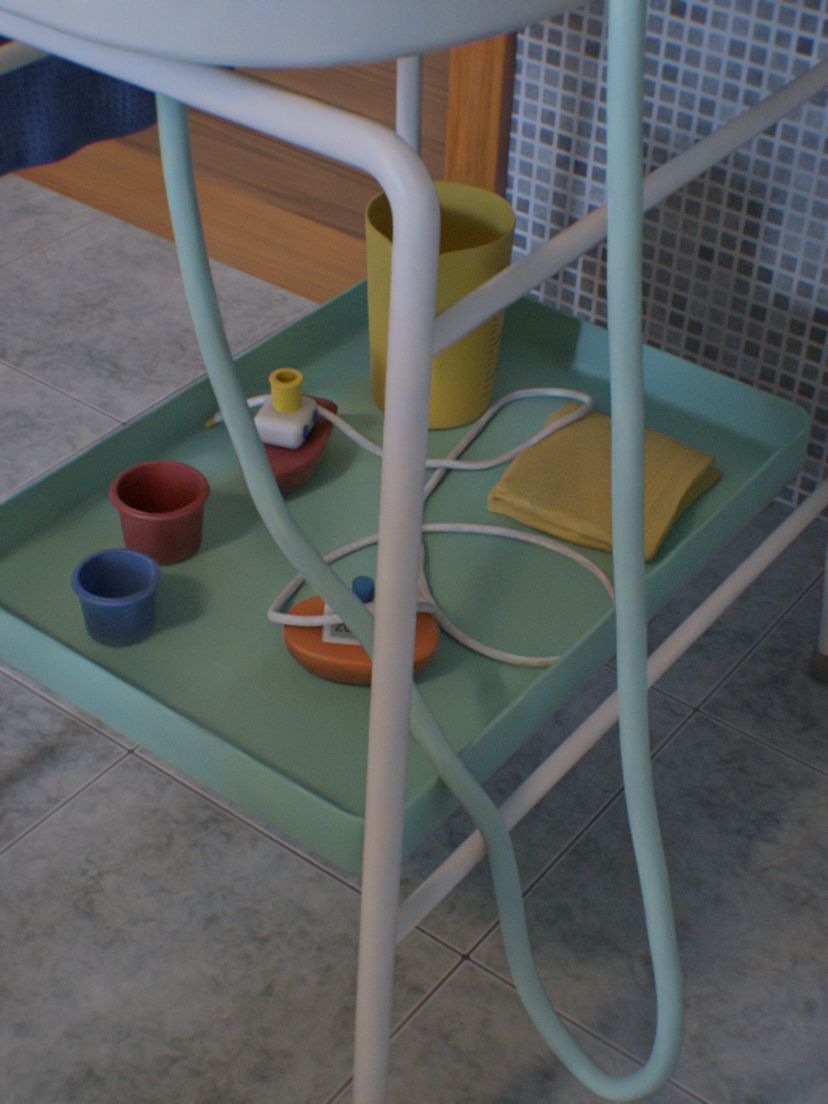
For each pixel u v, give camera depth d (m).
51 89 1.161
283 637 1.202
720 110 1.579
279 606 1.210
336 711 1.146
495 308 0.855
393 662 0.900
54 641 1.123
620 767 1.457
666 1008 1.042
